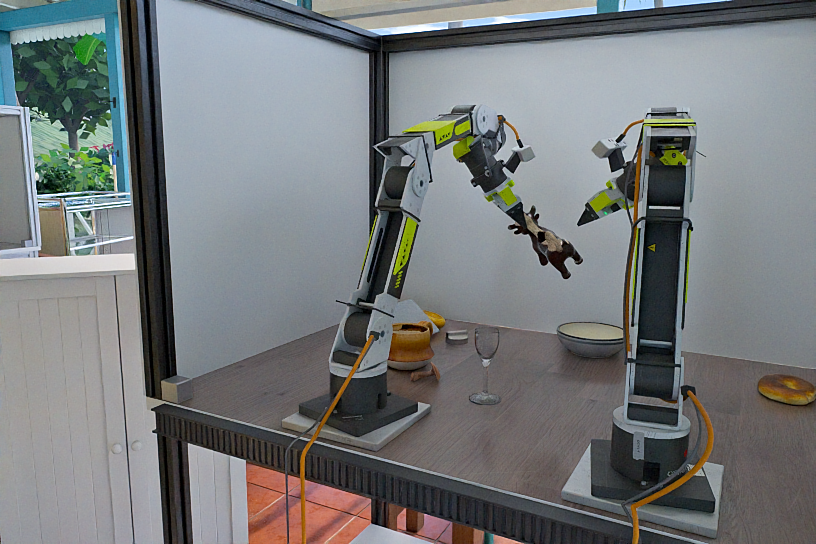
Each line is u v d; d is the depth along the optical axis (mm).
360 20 4193
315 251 1559
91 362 1535
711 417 1076
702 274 1416
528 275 1609
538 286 1601
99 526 1605
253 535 2239
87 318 1515
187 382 1128
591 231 1518
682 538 729
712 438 692
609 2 3462
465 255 1684
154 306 1100
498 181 1269
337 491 2544
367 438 949
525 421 1051
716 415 1085
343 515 2372
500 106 1578
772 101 1304
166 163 1142
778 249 1339
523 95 1547
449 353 1424
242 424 1036
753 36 1303
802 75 1274
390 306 1043
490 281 1661
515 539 797
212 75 1218
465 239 1677
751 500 809
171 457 1154
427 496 852
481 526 819
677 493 769
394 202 1055
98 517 1601
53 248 4610
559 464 902
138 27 1021
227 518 1732
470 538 1953
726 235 1381
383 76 1686
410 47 1627
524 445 962
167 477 1179
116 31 5269
